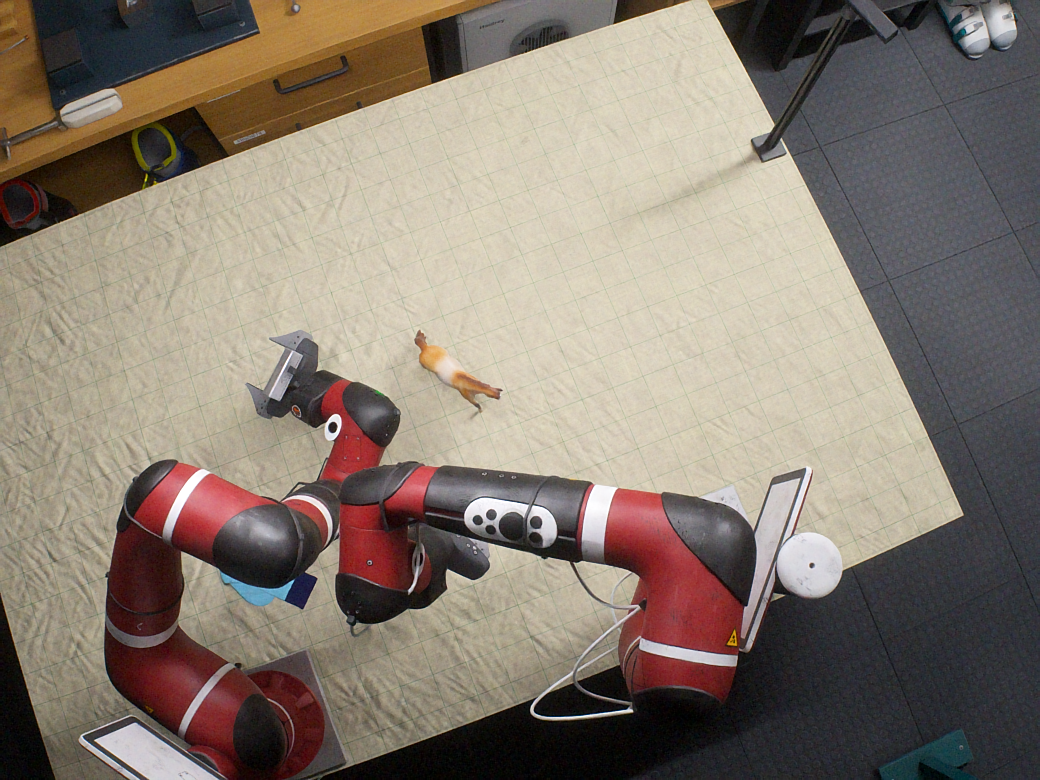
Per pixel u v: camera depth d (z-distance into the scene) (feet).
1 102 5.578
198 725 3.785
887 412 5.415
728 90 5.944
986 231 8.432
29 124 5.533
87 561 5.236
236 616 5.159
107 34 5.625
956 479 7.864
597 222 5.722
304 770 4.896
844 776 7.268
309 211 5.757
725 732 7.377
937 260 8.362
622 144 5.851
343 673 5.080
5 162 5.471
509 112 5.912
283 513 3.273
